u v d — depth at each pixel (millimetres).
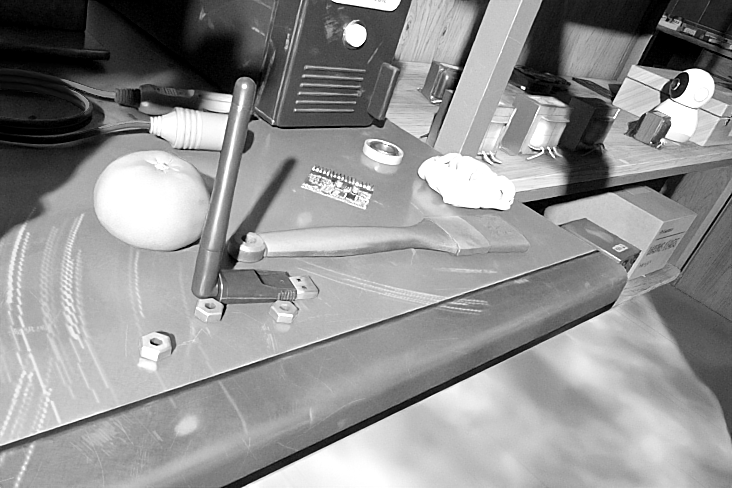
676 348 379
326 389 243
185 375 227
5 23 448
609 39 1492
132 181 266
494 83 552
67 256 265
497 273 369
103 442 193
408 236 353
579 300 385
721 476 286
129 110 415
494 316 327
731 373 373
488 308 331
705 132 1176
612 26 1467
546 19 1271
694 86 1101
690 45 4348
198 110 420
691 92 1105
